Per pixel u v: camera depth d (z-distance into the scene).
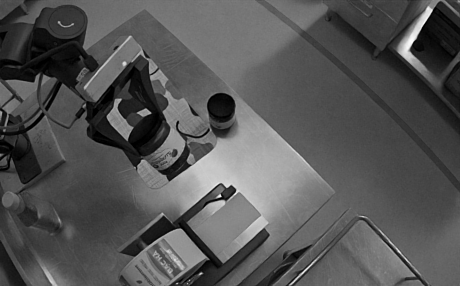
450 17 1.597
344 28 2.060
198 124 0.886
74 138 0.879
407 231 1.609
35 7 2.195
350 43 2.017
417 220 1.627
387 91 1.897
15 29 0.427
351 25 1.874
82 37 0.415
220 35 2.035
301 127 1.820
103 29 2.077
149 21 1.013
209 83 0.930
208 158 0.856
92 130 0.464
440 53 1.769
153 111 0.549
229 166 0.849
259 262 0.767
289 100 1.876
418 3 1.599
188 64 0.953
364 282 0.741
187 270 0.516
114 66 0.401
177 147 0.537
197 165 0.850
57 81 0.505
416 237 1.595
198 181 0.836
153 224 0.569
